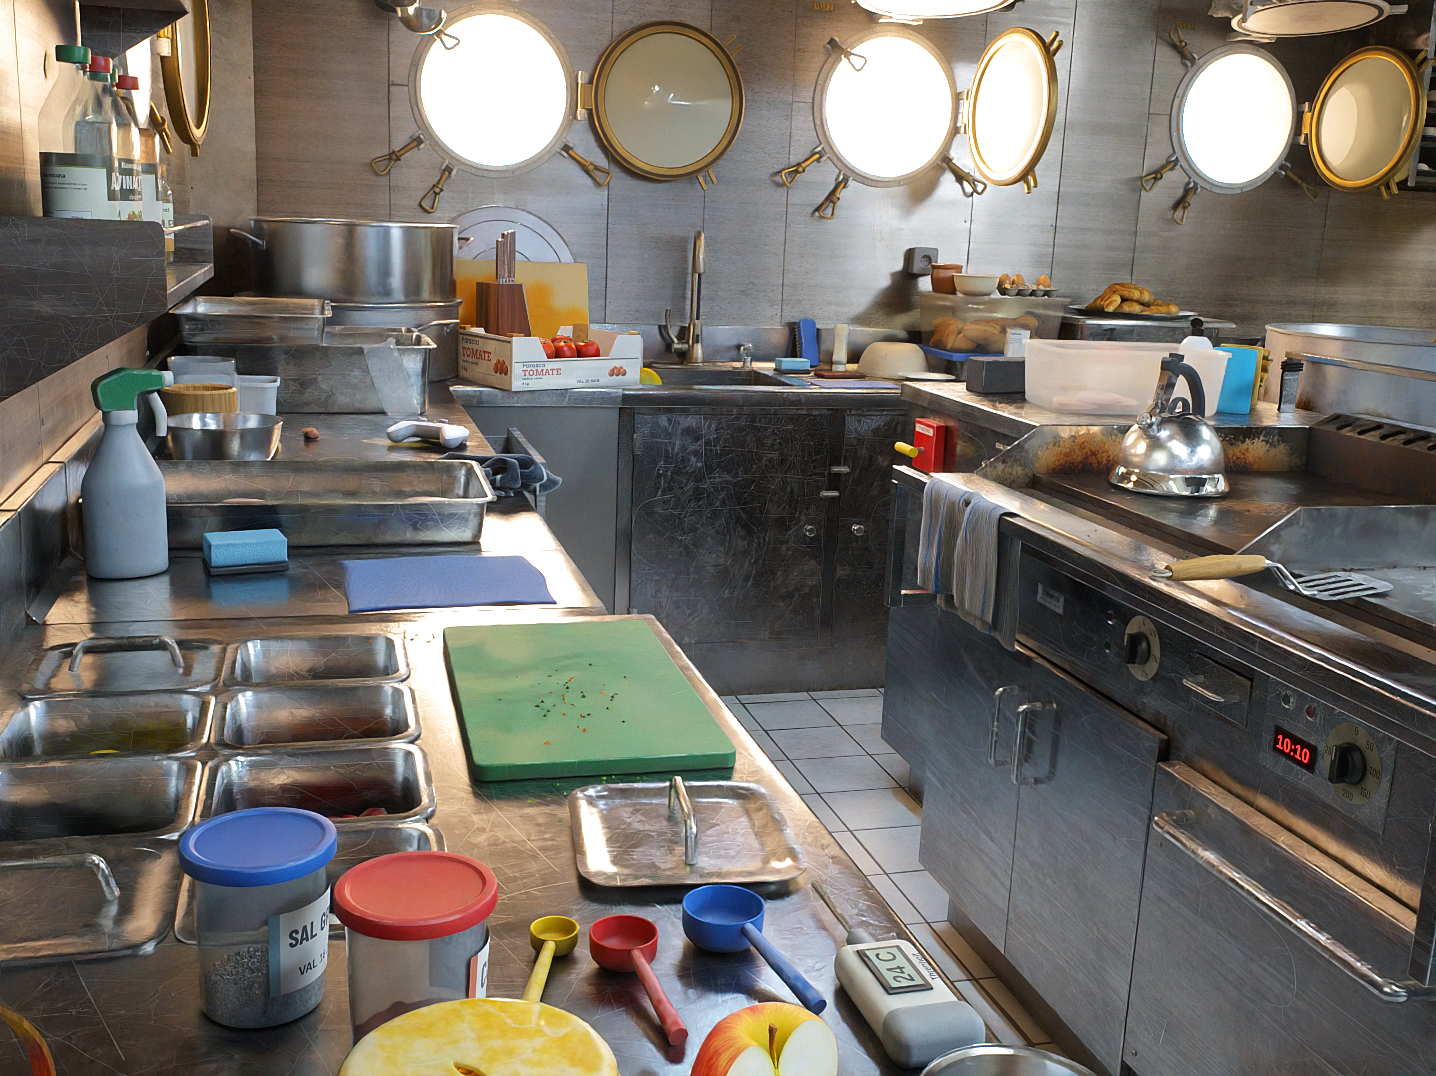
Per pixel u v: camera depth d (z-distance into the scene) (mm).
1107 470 2712
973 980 2624
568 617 1619
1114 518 2397
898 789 3498
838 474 4008
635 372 3841
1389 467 2608
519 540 1985
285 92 3947
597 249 4275
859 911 956
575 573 1817
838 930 930
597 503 3845
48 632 1483
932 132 4558
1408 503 2519
